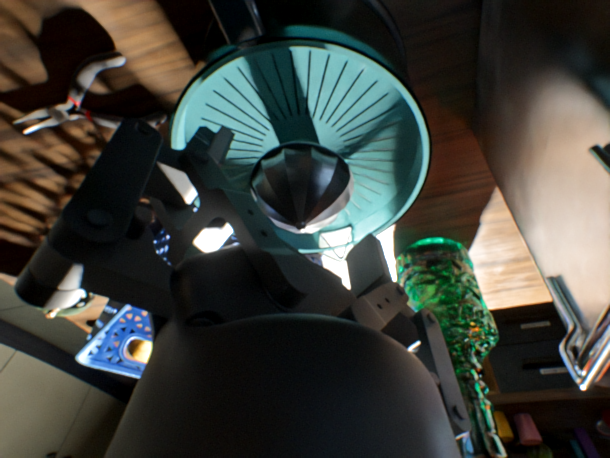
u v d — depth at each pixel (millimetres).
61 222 80
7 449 1867
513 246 526
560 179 214
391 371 74
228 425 59
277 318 77
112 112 372
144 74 346
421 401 74
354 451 58
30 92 359
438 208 471
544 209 240
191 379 69
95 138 392
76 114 366
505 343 1674
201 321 87
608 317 185
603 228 181
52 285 86
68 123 380
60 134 388
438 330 173
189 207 143
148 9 310
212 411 62
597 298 196
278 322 76
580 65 184
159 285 93
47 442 2007
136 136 116
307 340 73
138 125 118
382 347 78
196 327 82
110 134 389
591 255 194
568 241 216
